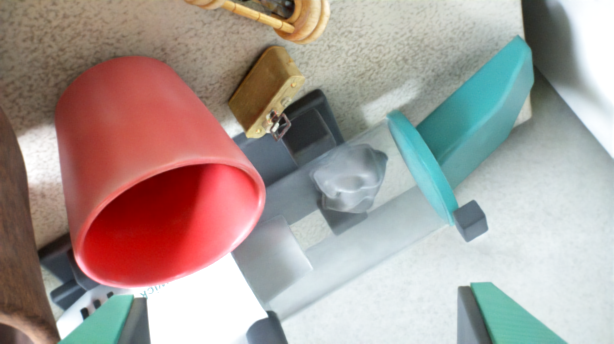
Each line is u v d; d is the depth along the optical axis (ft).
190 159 1.551
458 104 2.114
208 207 1.841
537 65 2.679
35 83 1.712
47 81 1.721
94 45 1.707
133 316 0.461
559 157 2.595
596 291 2.392
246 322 2.024
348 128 2.260
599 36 2.148
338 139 2.203
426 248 2.567
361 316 2.521
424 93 2.294
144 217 1.849
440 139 2.083
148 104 1.642
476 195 2.604
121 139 1.586
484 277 2.485
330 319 2.540
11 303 1.196
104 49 1.725
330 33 1.973
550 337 0.419
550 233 2.497
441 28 2.131
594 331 2.345
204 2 1.599
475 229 2.038
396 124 2.071
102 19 1.671
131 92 1.665
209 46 1.841
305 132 2.032
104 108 1.648
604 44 2.146
